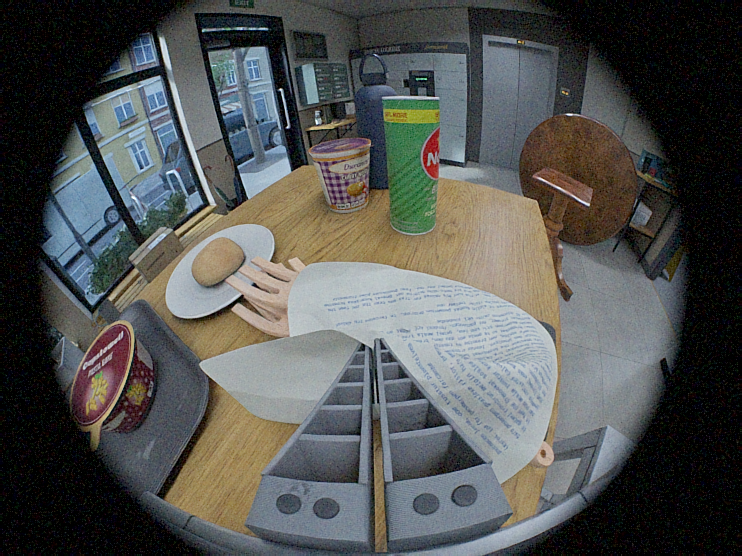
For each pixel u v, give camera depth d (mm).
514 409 88
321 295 194
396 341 124
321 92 2049
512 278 236
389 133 230
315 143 2660
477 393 96
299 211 394
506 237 290
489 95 2417
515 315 153
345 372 79
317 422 54
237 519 86
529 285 224
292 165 2638
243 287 197
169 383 169
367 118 326
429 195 271
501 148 2908
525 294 217
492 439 88
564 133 1215
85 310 822
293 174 554
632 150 1291
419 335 154
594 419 622
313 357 110
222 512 87
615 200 1050
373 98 298
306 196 437
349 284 199
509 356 125
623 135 1414
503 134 2734
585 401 715
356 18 2144
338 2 1523
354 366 82
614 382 705
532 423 86
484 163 3170
